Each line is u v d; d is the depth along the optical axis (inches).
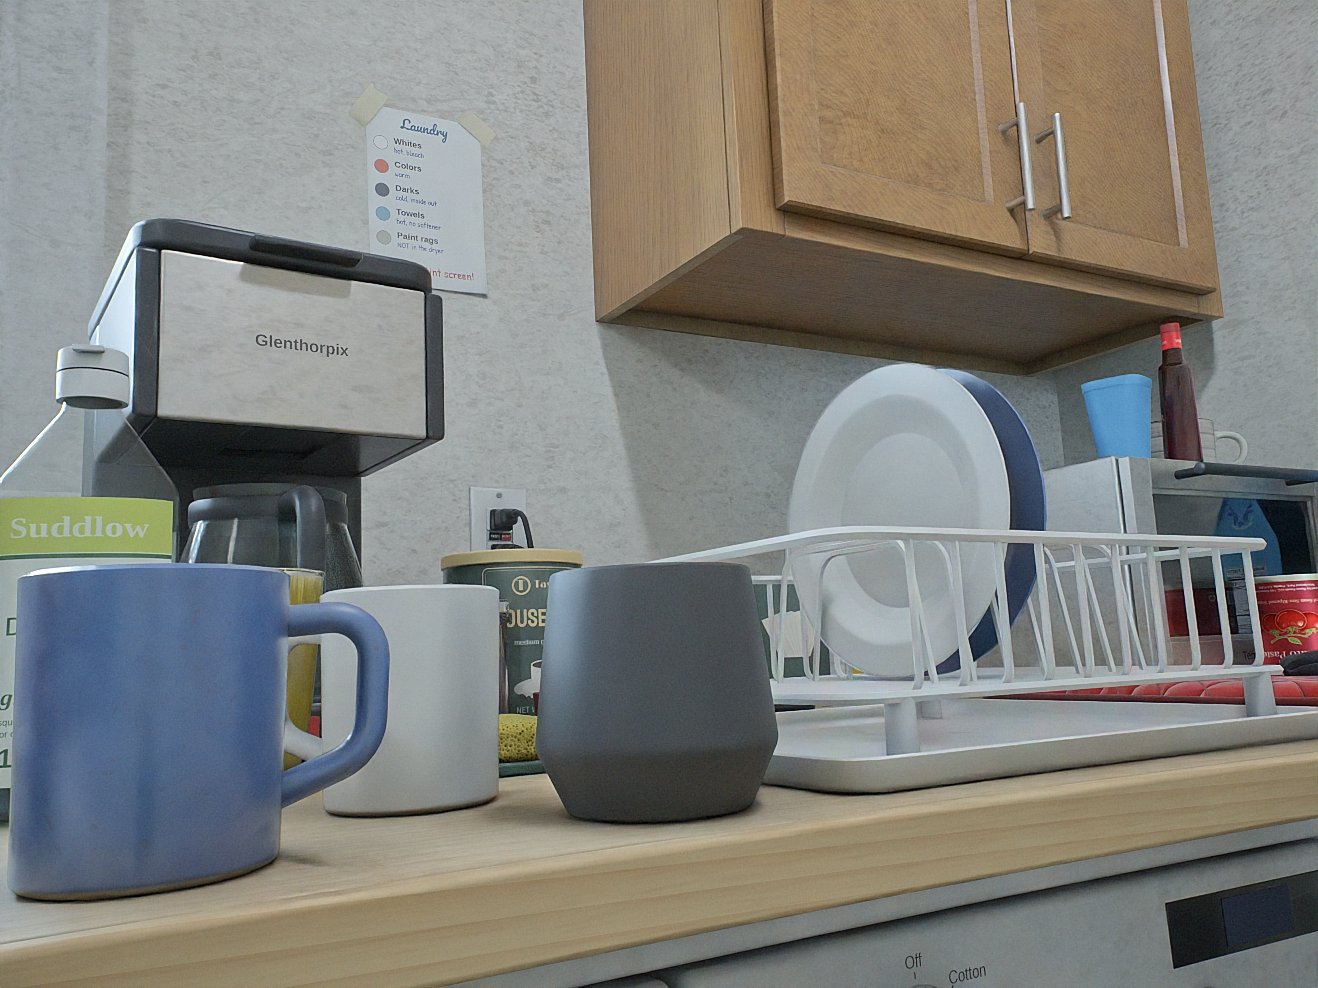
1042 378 69.91
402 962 12.09
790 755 18.81
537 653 36.15
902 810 16.10
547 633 16.90
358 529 34.96
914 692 19.21
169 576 12.96
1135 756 21.13
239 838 13.19
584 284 53.71
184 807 12.72
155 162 44.41
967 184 48.82
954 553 20.33
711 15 45.12
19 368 40.39
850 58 46.02
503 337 51.01
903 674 25.81
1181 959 21.98
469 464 49.13
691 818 15.73
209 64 46.15
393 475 47.27
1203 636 42.15
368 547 46.22
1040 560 21.52
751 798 16.49
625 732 15.41
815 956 17.72
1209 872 22.92
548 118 54.19
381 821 17.43
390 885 12.30
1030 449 24.55
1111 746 20.69
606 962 15.95
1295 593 40.94
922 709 33.44
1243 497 44.81
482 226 51.33
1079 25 54.47
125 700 12.62
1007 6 51.89
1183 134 57.43
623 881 13.56
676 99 47.41
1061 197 49.68
